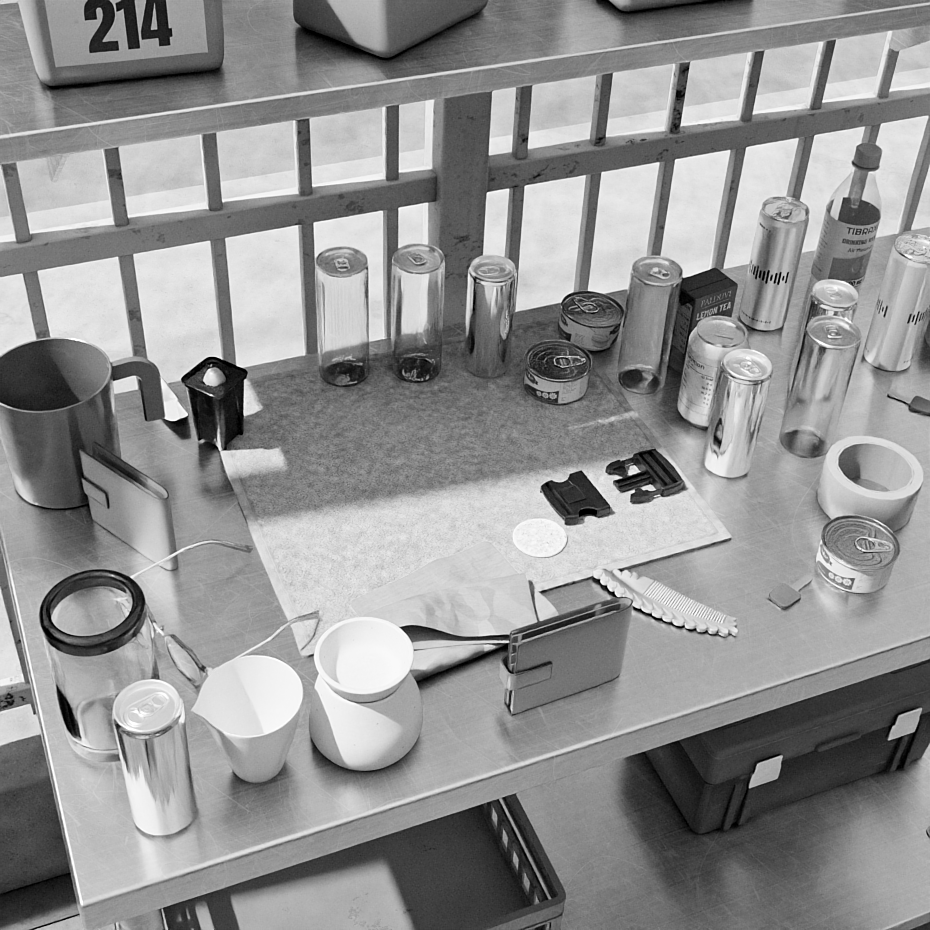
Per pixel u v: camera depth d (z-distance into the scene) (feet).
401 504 4.589
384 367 5.153
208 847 3.587
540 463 4.775
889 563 4.333
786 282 5.295
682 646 4.180
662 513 4.607
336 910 5.786
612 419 4.974
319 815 3.675
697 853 6.080
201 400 4.627
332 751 3.729
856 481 4.790
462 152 5.170
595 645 3.911
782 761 5.976
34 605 4.200
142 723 3.357
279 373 5.099
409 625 4.093
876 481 4.787
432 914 5.790
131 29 3.731
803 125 5.807
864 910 5.900
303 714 3.927
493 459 4.781
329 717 3.693
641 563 4.433
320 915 5.765
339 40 4.051
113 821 3.635
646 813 6.227
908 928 5.923
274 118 3.834
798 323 5.503
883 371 5.282
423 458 4.770
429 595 4.169
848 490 4.521
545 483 4.634
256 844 3.600
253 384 5.044
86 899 3.461
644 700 4.016
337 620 4.186
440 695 3.999
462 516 4.556
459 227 5.381
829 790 6.363
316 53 4.013
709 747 5.798
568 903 5.868
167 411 4.855
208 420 4.686
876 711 6.027
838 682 4.214
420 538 4.470
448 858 5.996
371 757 3.715
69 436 4.324
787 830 6.189
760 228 5.202
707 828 6.124
